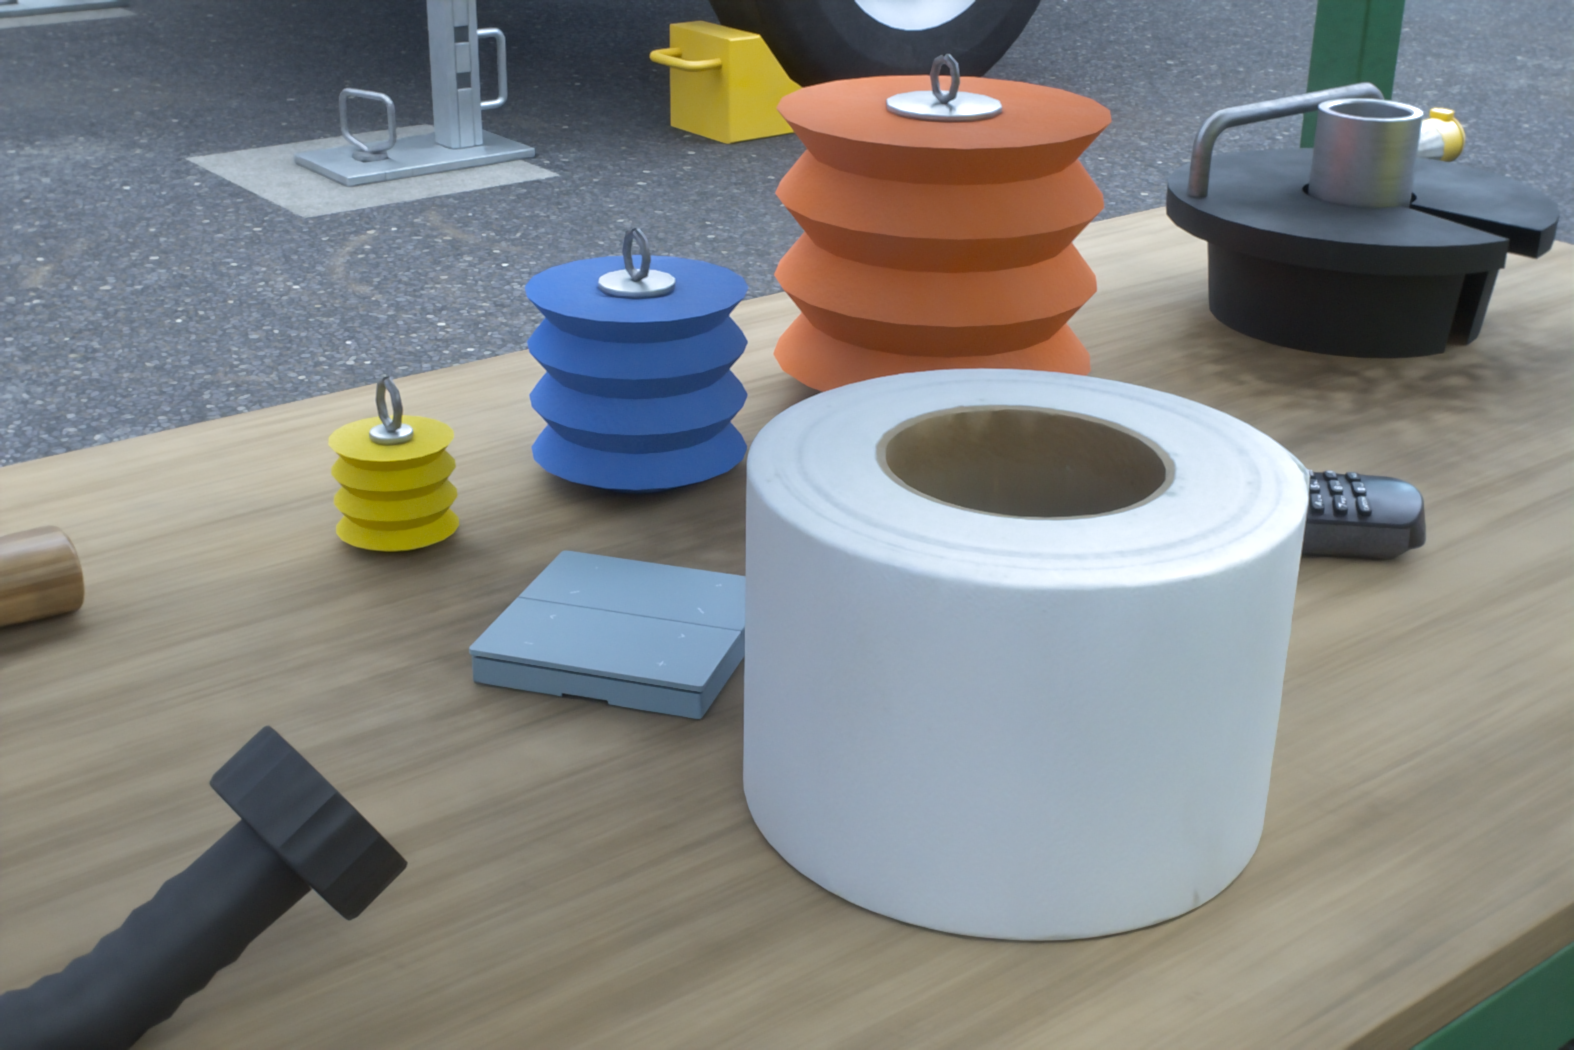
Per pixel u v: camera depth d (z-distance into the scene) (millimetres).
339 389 1500
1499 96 2569
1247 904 529
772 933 514
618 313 735
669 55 2277
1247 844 538
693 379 746
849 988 493
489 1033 475
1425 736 613
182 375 1524
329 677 637
